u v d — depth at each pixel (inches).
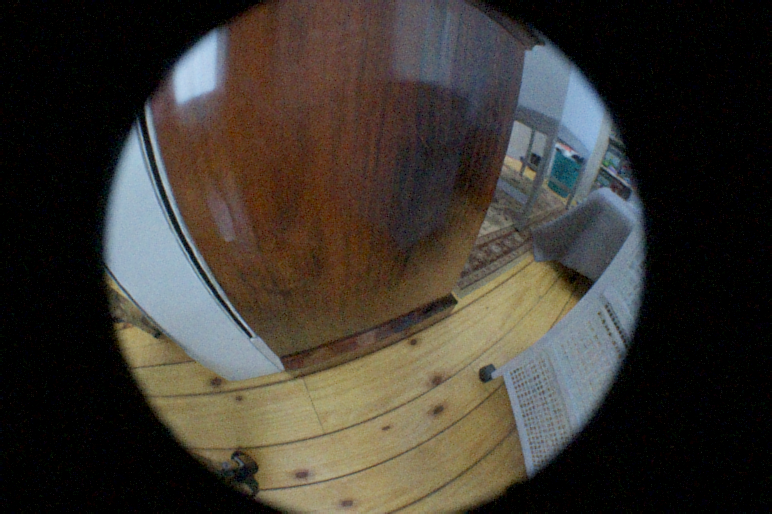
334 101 6.11
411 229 12.48
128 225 4.21
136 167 3.43
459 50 5.79
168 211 5.53
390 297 16.70
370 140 7.80
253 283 9.72
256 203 7.33
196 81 3.11
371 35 4.59
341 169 8.15
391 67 5.83
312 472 10.82
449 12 4.17
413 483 10.38
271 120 5.58
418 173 9.96
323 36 4.11
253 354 14.50
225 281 8.74
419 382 19.22
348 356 19.75
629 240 4.53
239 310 10.38
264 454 11.18
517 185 67.36
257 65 3.95
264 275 9.76
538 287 29.43
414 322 21.27
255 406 15.11
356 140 7.56
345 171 8.29
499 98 8.36
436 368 20.41
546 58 16.40
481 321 24.95
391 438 14.48
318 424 15.08
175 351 16.48
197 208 5.99
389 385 18.96
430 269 16.68
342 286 13.09
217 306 9.74
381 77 6.03
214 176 5.71
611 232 18.03
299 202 8.26
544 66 17.96
